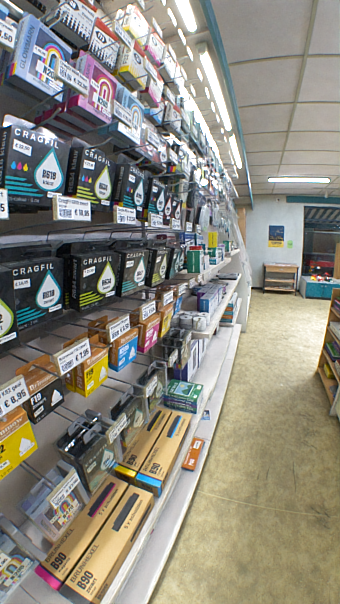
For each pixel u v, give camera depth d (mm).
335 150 2141
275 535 697
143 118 520
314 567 508
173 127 754
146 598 426
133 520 424
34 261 328
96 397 769
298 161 2735
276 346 2639
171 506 807
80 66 280
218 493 974
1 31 112
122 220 373
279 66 990
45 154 275
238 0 552
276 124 1797
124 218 378
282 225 5188
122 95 391
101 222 736
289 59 906
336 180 3331
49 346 568
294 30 672
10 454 243
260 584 499
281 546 639
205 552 671
